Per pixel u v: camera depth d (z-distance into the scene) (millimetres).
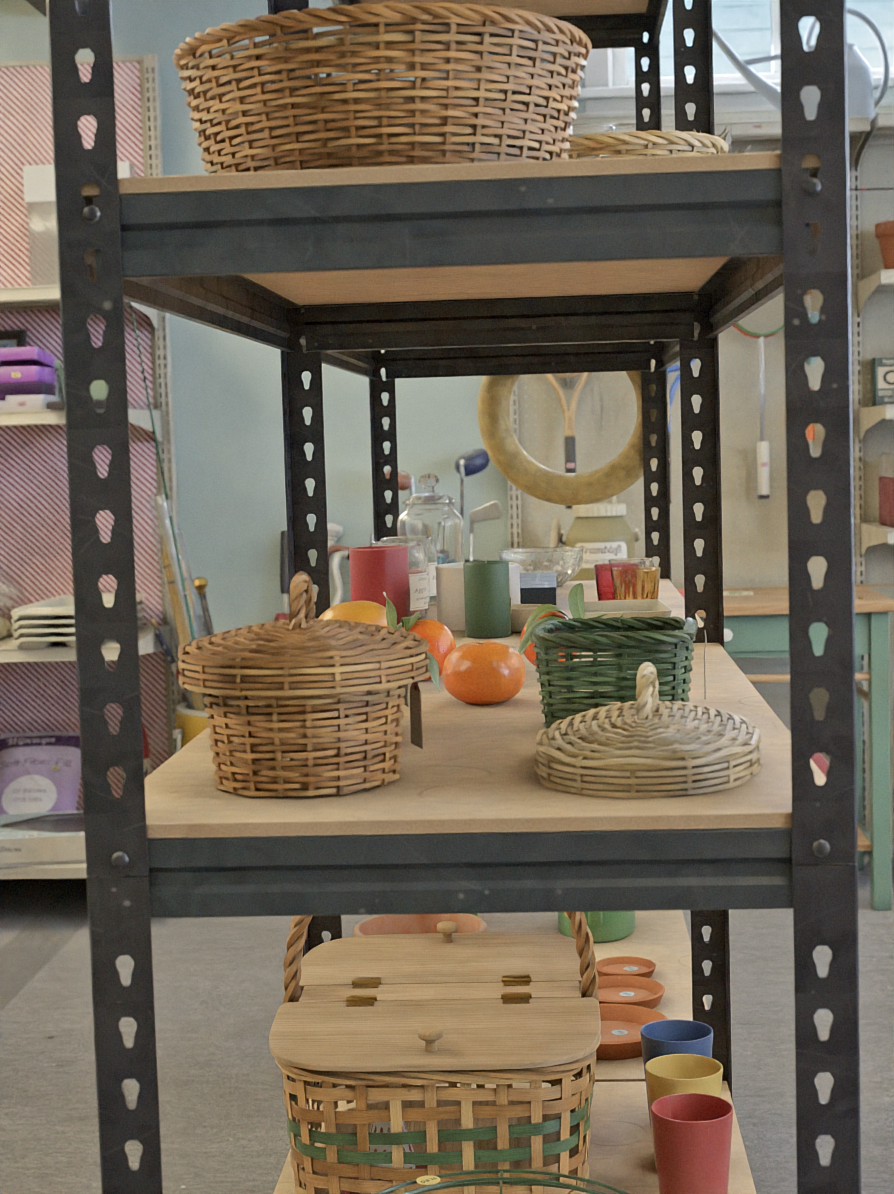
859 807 4966
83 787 1114
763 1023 3720
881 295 4942
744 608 4504
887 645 4509
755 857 1094
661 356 2872
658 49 2827
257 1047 3666
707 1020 2030
